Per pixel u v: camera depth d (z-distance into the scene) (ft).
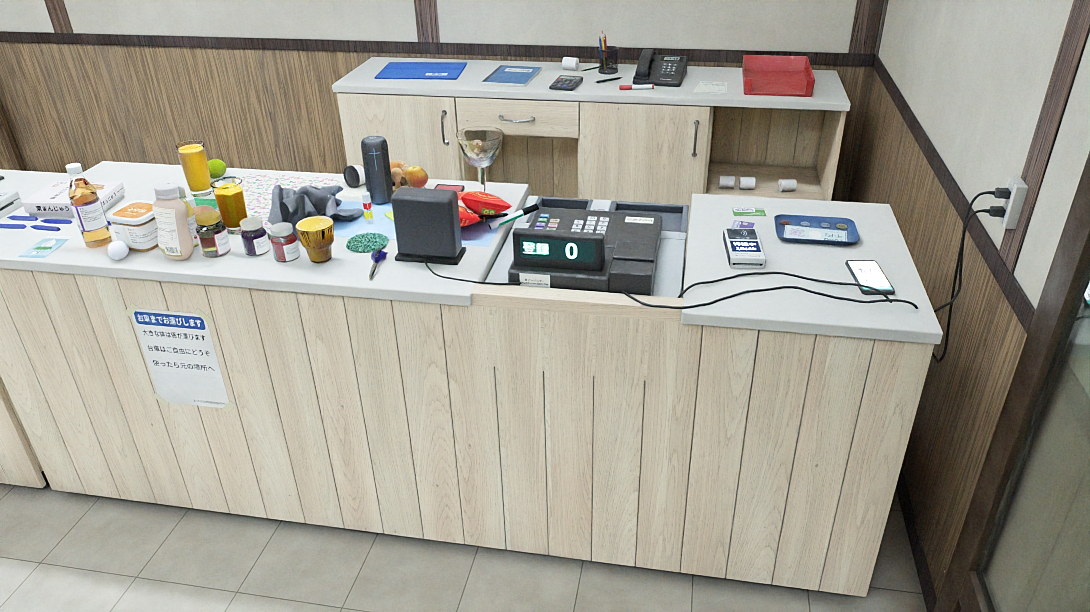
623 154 10.593
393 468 7.143
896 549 7.454
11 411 7.755
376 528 7.588
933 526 6.939
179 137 13.393
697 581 7.191
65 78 13.220
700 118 10.167
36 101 13.544
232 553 7.569
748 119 11.421
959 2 7.384
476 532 7.366
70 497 8.239
